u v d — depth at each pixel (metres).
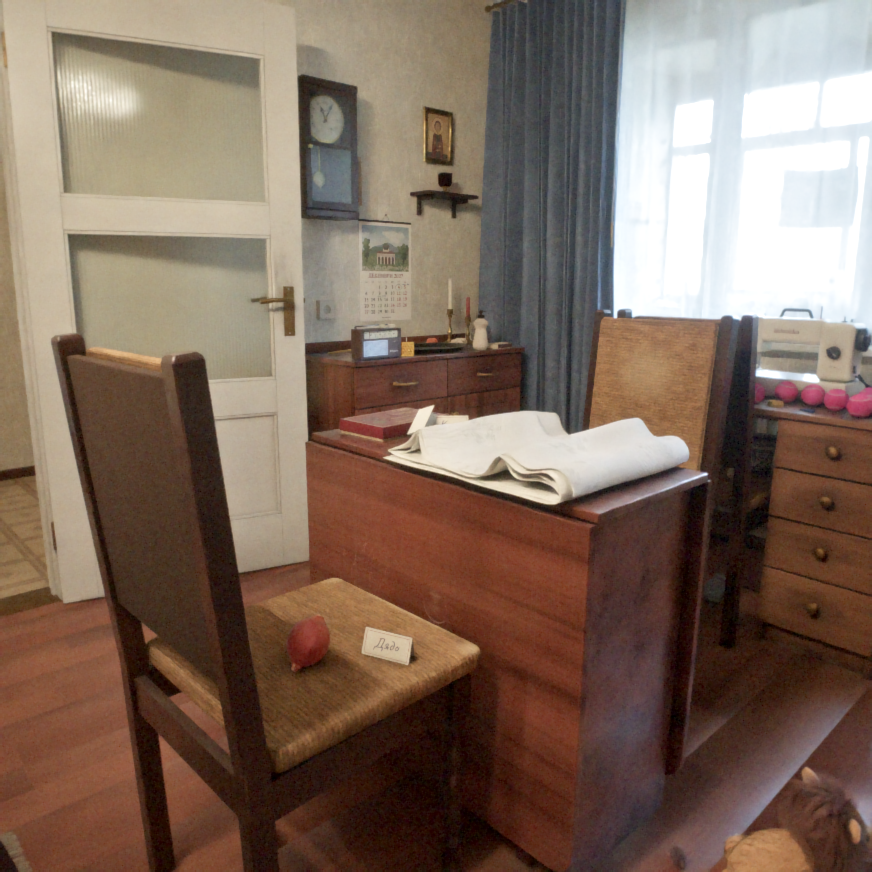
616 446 1.341
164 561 0.971
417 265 3.356
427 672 1.168
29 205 2.178
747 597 2.545
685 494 1.351
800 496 2.058
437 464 1.336
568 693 1.174
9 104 2.149
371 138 3.069
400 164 3.196
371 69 3.012
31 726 1.774
